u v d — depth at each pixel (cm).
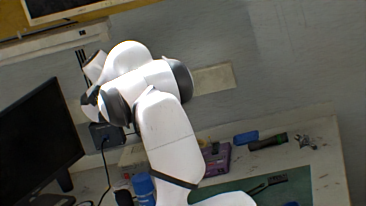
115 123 168.9
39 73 269.3
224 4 251.7
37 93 249.1
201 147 260.9
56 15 242.3
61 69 267.7
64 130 258.5
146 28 258.1
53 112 254.6
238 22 253.6
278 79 260.1
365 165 269.3
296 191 220.3
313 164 232.2
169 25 256.8
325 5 247.9
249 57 258.1
